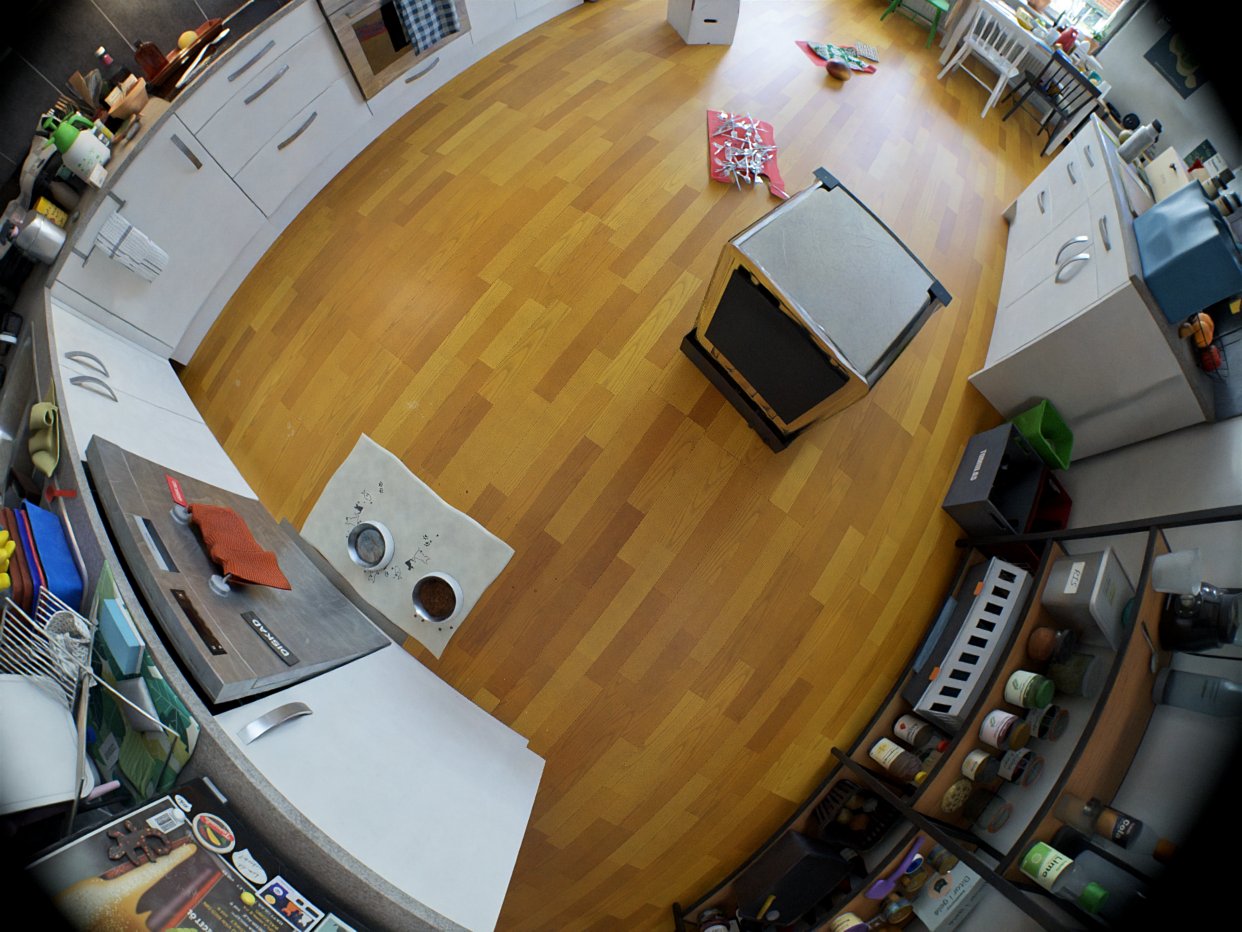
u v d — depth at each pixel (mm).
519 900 1040
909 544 1263
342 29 988
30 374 579
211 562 666
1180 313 410
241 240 1329
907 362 1379
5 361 523
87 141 515
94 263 736
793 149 1568
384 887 339
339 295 1470
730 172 1536
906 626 1211
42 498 427
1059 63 977
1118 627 518
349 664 850
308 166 1386
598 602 1262
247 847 286
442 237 1499
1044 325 937
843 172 1546
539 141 1582
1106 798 292
